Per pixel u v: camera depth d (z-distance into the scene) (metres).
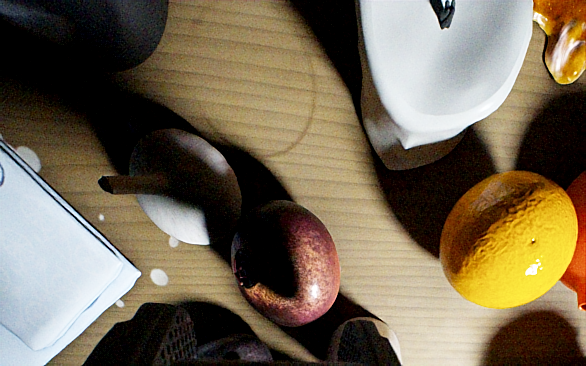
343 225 0.203
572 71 0.172
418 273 0.220
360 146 0.185
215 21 0.158
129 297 0.212
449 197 0.200
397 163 0.182
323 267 0.157
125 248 0.199
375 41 0.113
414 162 0.181
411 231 0.207
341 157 0.187
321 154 0.185
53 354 0.216
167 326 0.083
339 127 0.180
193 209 0.161
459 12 0.116
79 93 0.166
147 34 0.149
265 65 0.166
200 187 0.157
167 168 0.149
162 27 0.153
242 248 0.151
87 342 0.223
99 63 0.152
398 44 0.115
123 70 0.160
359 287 0.221
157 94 0.168
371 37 0.112
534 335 0.247
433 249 0.213
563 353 0.257
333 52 0.166
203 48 0.162
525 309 0.237
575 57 0.169
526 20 0.111
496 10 0.112
